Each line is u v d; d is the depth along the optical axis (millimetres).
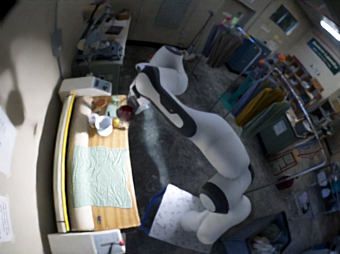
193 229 865
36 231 418
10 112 276
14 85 258
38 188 565
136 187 1773
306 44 2916
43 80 559
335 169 3874
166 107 373
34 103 507
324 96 2967
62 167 643
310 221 3171
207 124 375
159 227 888
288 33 2926
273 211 2614
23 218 333
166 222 921
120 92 2178
